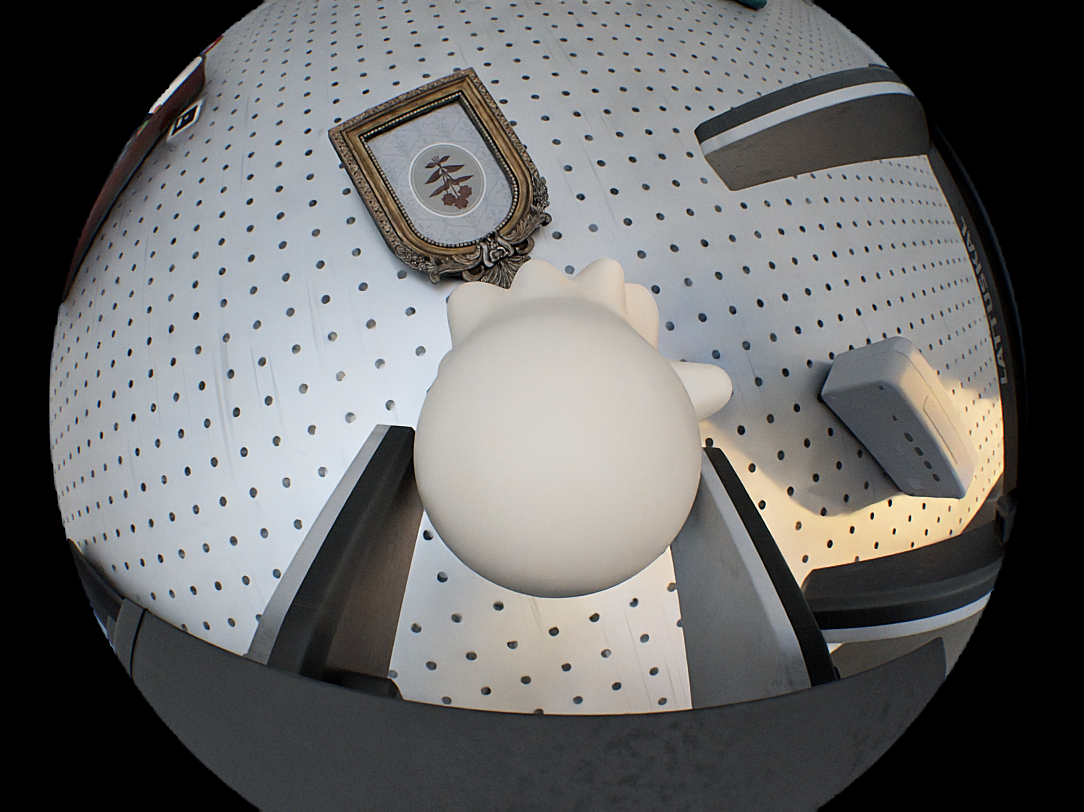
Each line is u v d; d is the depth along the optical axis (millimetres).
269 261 266
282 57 294
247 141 277
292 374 259
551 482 61
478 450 64
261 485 247
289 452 252
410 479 84
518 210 270
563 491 61
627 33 332
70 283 228
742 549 63
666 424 66
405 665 241
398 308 271
